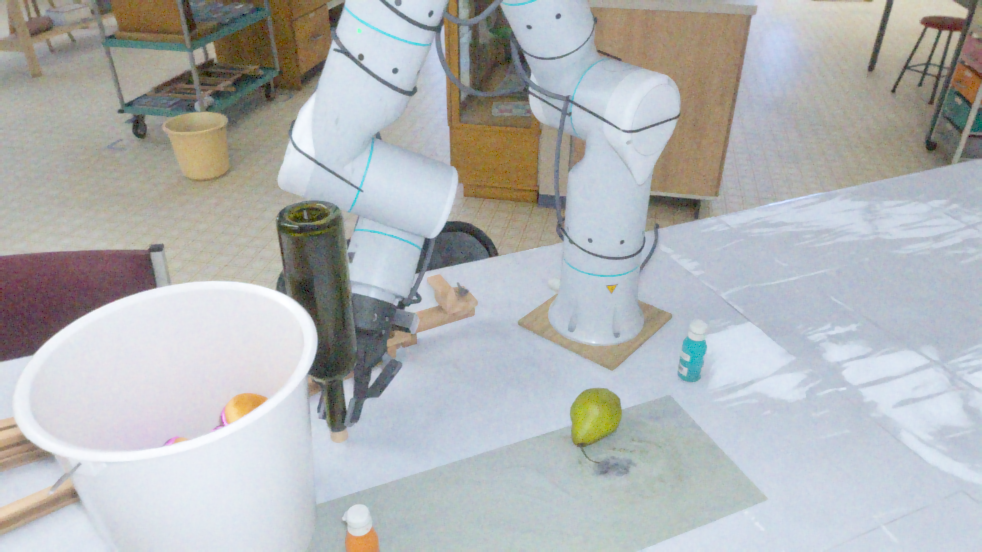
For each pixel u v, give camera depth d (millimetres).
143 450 601
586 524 861
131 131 4015
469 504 886
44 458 946
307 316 768
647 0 2716
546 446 970
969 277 1343
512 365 1118
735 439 984
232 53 4615
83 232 3016
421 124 4130
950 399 1055
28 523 861
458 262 1445
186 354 853
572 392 1065
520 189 3245
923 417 1023
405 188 877
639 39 2795
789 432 996
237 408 781
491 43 3950
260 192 3353
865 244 1448
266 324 829
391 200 878
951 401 1052
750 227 1508
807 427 1005
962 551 833
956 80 3565
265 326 831
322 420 1012
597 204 1035
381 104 812
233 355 864
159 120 4167
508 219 3133
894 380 1091
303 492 781
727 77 2799
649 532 852
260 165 3620
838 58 5358
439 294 1114
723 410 1033
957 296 1288
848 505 889
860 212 1569
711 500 893
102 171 3549
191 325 839
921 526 862
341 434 969
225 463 654
